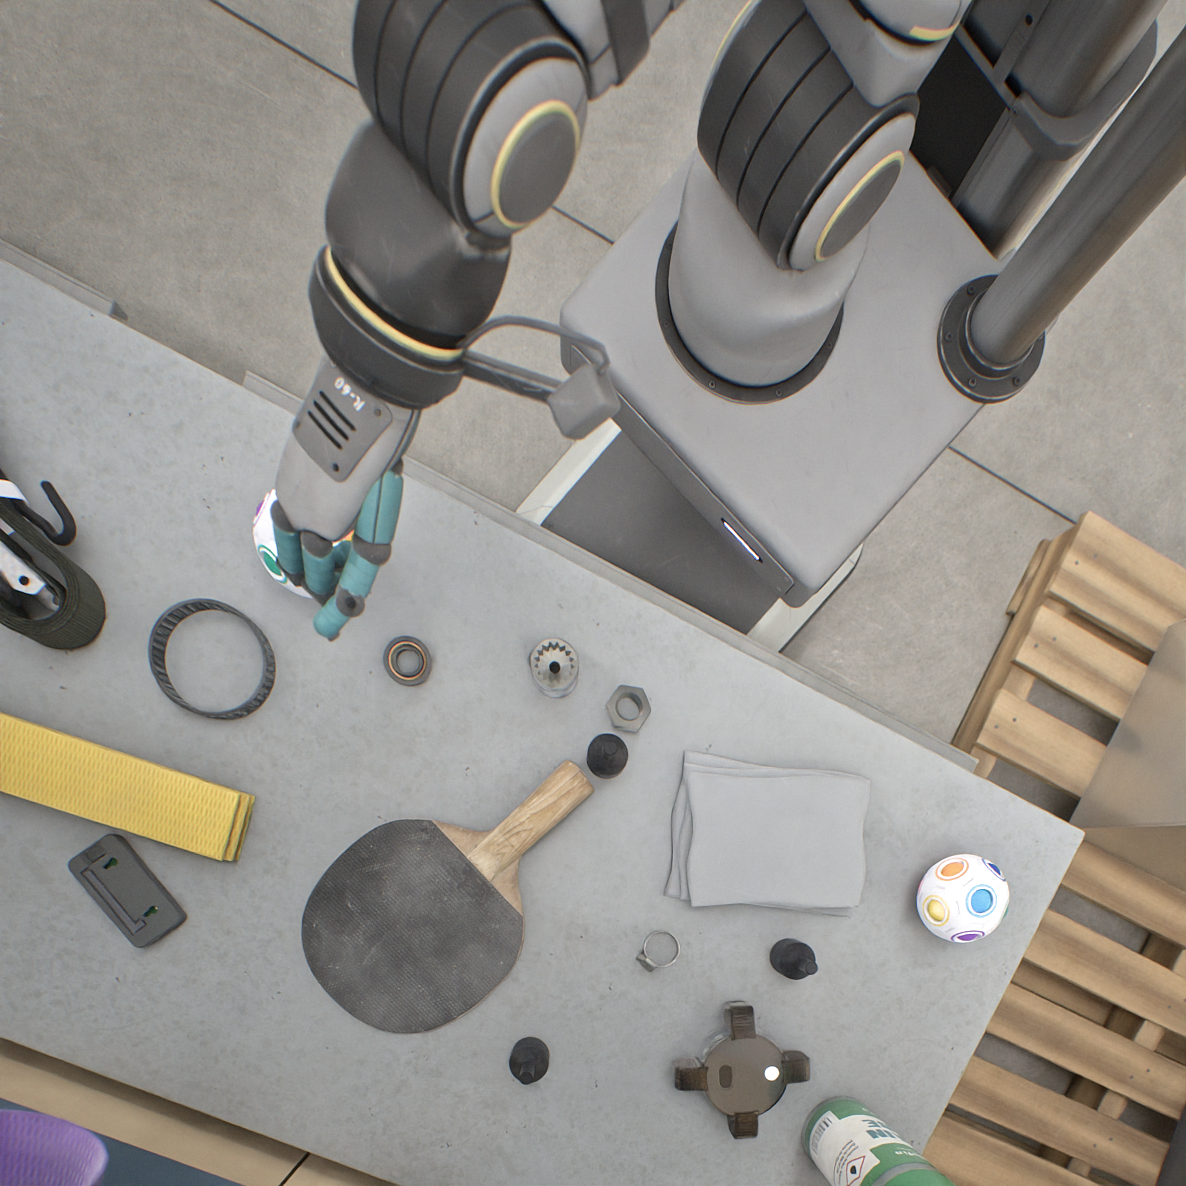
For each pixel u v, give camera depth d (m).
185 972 0.648
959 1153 1.578
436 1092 0.686
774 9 0.449
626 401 0.679
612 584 0.636
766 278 0.568
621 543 1.237
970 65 0.579
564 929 0.676
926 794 0.691
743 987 0.701
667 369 0.661
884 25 0.427
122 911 0.624
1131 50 0.558
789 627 1.328
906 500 1.510
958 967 0.720
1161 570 1.435
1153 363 1.519
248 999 0.656
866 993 0.715
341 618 0.436
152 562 0.598
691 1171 0.724
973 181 0.643
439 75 0.274
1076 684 1.451
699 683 0.655
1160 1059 1.593
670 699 0.655
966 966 0.721
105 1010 0.645
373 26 0.276
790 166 0.478
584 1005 0.688
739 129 0.481
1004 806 0.701
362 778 0.638
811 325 0.599
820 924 0.700
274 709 0.623
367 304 0.336
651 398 0.664
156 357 0.577
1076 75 0.546
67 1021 0.644
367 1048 0.674
